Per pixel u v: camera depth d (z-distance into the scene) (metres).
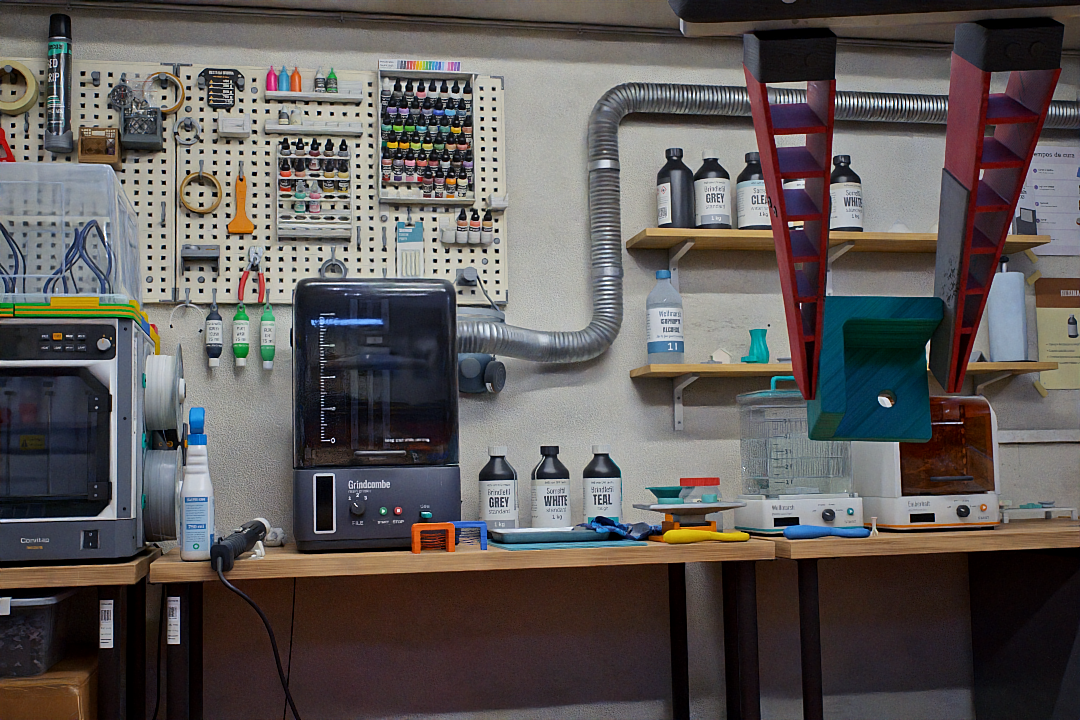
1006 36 0.355
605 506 2.862
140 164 2.894
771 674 3.107
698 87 3.113
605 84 3.162
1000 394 3.303
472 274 2.966
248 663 2.862
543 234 3.094
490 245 3.042
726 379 3.154
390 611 2.936
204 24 2.975
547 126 3.121
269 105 2.966
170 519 2.465
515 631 2.990
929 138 3.330
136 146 2.863
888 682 3.167
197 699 2.740
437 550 2.491
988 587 3.078
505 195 3.031
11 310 2.280
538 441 3.044
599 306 3.018
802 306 0.415
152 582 2.282
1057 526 2.830
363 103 3.012
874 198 3.282
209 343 2.860
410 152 2.962
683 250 3.065
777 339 3.191
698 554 2.491
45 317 2.299
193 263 2.898
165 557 2.454
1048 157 3.391
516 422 3.037
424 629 2.948
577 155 3.130
